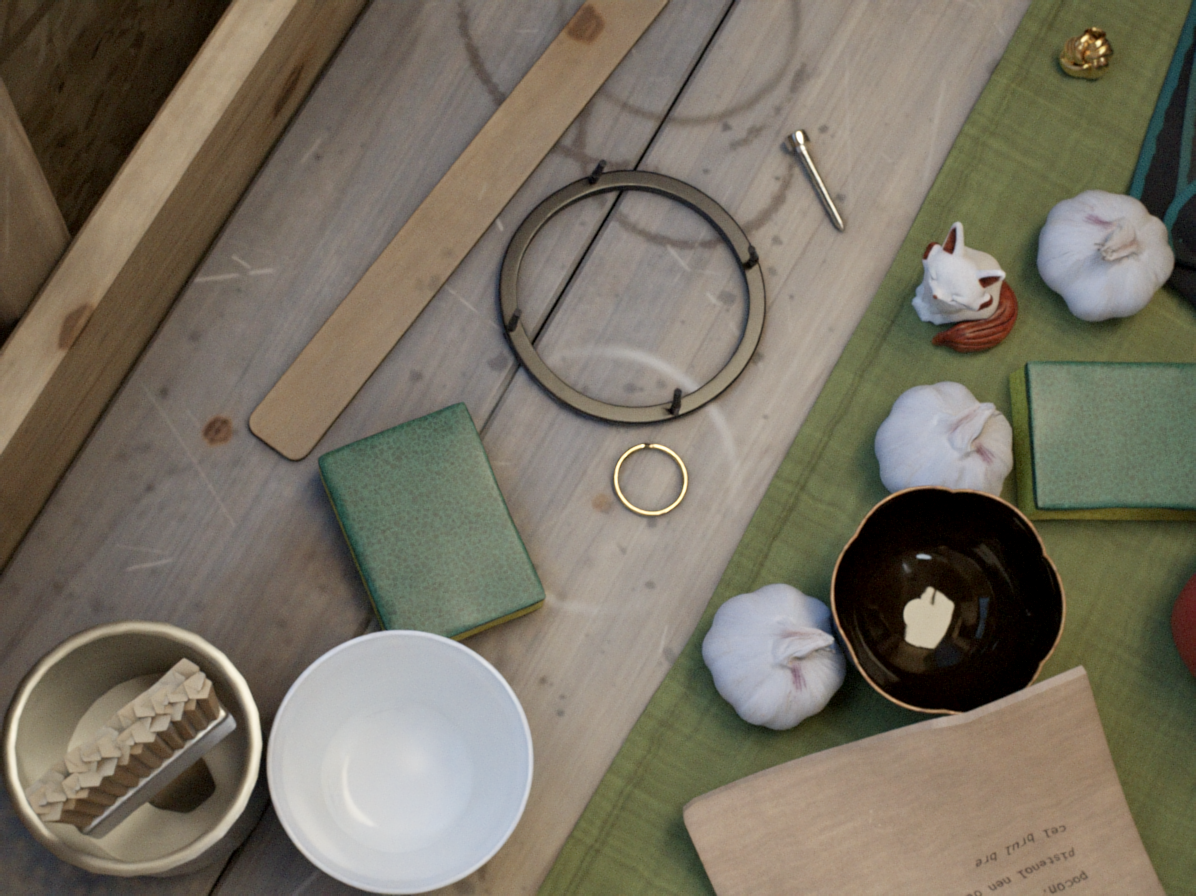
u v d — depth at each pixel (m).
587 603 0.760
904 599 0.754
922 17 0.828
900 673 0.743
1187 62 0.831
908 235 0.804
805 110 0.814
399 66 0.802
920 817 0.726
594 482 0.771
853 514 0.776
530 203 0.794
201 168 0.715
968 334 0.781
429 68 0.803
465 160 0.791
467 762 0.733
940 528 0.749
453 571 0.734
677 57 0.814
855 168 0.810
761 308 0.787
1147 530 0.785
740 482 0.776
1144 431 0.769
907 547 0.753
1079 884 0.742
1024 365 0.775
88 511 0.750
